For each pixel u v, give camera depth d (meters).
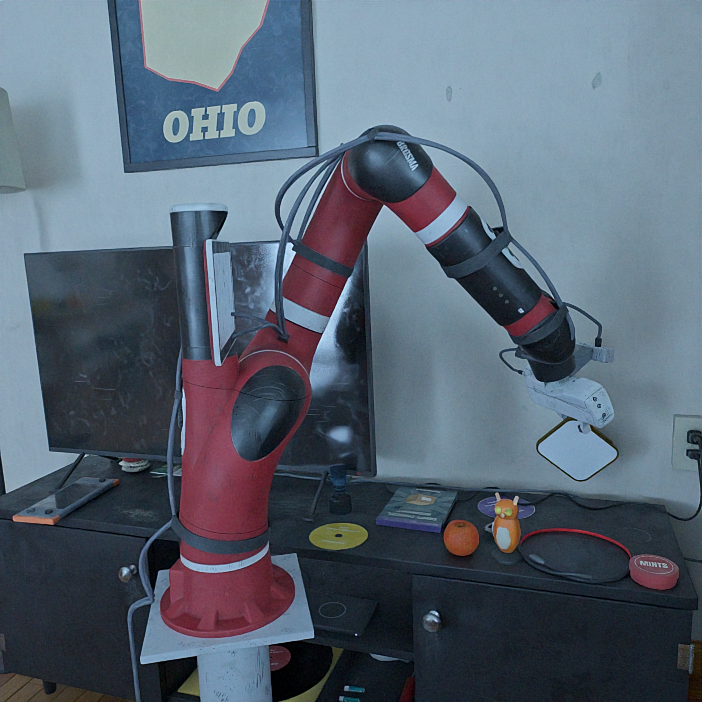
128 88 1.610
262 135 1.517
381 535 1.245
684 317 1.307
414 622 1.159
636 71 1.259
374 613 1.338
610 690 1.063
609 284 1.342
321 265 1.069
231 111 1.531
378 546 1.201
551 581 1.062
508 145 1.359
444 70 1.374
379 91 1.426
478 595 1.109
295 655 1.524
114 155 1.675
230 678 0.961
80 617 1.427
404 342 1.509
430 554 1.162
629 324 1.343
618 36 1.258
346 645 1.249
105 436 1.590
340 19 1.426
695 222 1.271
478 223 0.945
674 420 1.332
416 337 1.498
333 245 1.074
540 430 1.442
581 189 1.328
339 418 1.372
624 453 1.392
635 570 1.037
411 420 1.537
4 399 1.951
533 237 1.375
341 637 1.260
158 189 1.651
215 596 0.922
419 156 0.908
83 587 1.408
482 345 1.451
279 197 0.952
